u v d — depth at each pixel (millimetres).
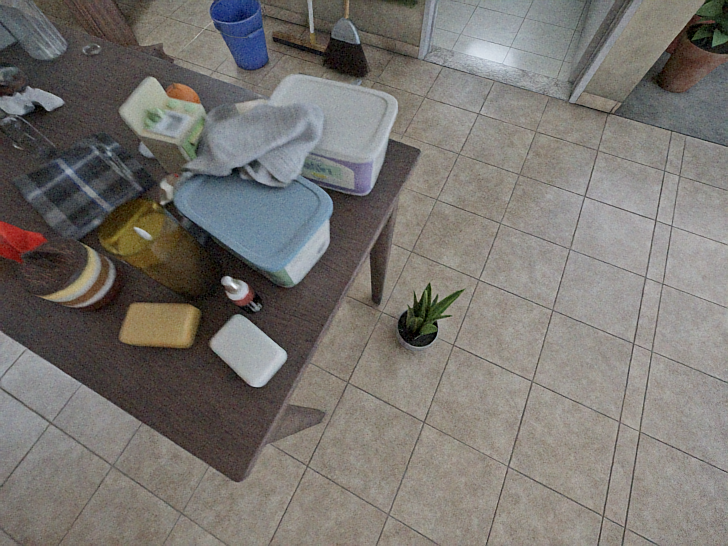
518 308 1257
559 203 1437
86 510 1042
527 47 1842
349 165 467
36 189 554
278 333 453
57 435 1131
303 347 444
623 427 1086
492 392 1142
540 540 976
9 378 1214
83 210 535
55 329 465
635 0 1260
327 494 1038
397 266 1343
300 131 429
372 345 1219
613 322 1224
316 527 1005
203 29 2013
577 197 1447
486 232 1392
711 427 1078
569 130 1601
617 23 1363
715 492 1009
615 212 1411
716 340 1187
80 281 424
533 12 1966
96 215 522
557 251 1347
